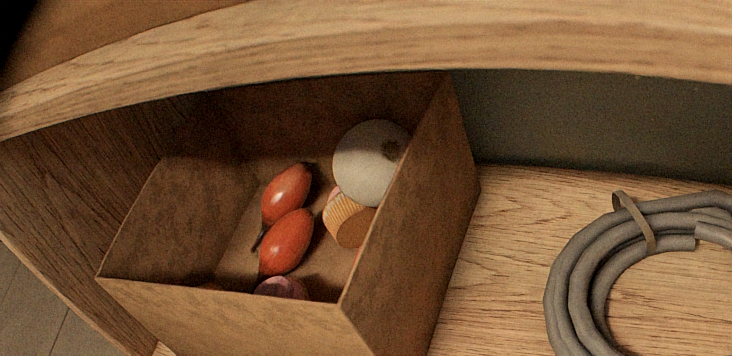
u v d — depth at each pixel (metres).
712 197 0.574
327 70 0.173
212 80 0.174
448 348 0.533
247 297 0.373
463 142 0.541
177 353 0.518
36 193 0.327
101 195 0.418
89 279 0.420
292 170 0.567
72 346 0.675
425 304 0.512
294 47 0.163
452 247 0.558
